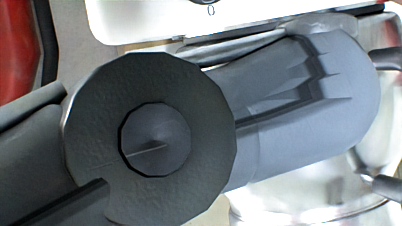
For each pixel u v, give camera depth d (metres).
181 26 0.352
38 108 0.053
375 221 0.459
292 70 0.057
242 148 0.053
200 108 0.051
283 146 0.055
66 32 0.755
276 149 0.055
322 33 0.059
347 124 0.057
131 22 0.349
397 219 0.479
